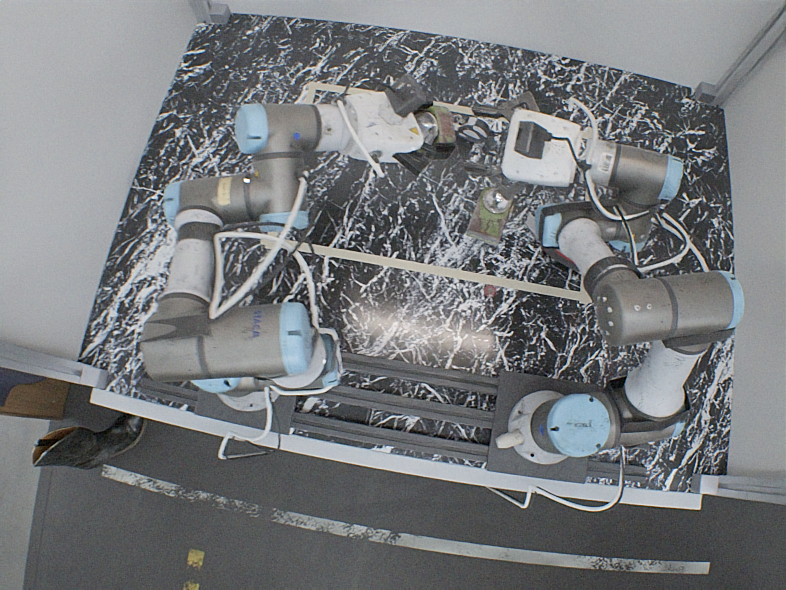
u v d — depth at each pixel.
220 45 1.167
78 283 0.936
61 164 0.820
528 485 0.921
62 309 0.895
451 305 1.005
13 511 1.514
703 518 1.544
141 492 1.553
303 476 1.580
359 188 1.067
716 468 0.923
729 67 1.052
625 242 0.769
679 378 0.652
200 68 1.149
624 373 0.973
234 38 1.172
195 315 0.522
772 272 0.890
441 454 0.903
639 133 1.114
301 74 1.143
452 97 1.129
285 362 0.518
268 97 1.126
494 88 1.137
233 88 1.133
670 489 0.914
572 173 0.716
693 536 1.528
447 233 1.044
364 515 1.551
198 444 1.599
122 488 1.554
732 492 0.829
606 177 0.706
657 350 0.650
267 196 0.638
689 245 0.663
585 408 0.718
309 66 1.149
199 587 1.478
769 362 0.857
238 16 1.192
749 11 0.884
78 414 1.613
